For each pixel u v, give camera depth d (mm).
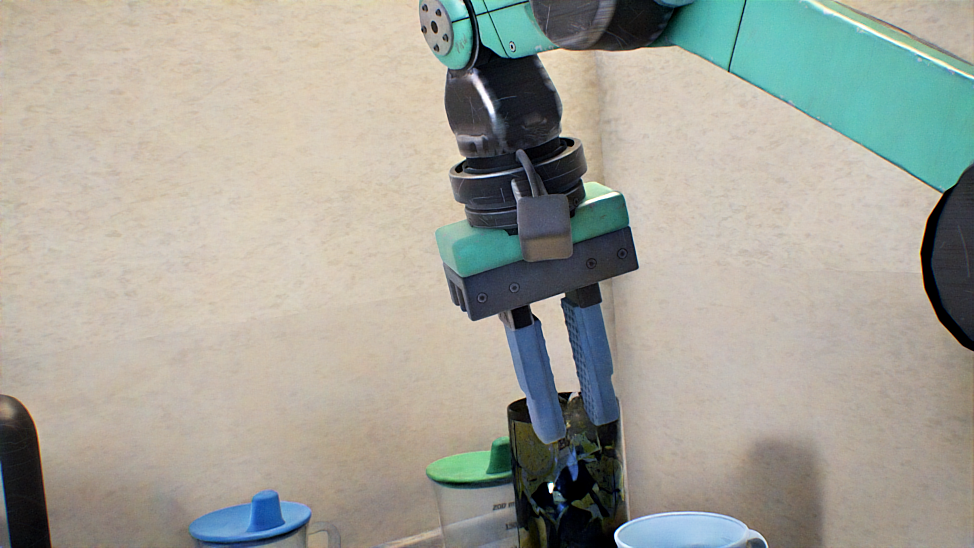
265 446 994
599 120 1189
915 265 930
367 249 1044
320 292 1019
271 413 997
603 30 405
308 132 1008
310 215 1012
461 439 1106
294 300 1006
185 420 954
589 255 531
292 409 1007
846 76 354
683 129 1103
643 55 1132
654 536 732
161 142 937
